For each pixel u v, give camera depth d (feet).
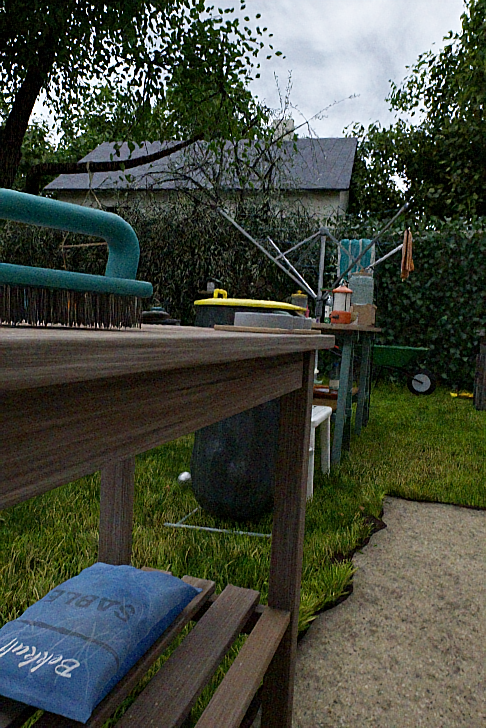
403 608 4.823
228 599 2.995
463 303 23.680
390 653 4.135
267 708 2.972
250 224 25.098
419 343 24.218
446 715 3.494
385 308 25.043
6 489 0.846
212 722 2.066
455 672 3.946
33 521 6.237
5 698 2.133
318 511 7.319
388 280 24.635
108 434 1.111
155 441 1.310
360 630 4.430
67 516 6.376
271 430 6.361
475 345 24.075
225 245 26.875
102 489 3.248
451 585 5.320
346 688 3.703
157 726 2.030
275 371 2.306
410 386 21.498
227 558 5.411
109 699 2.159
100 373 0.874
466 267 23.429
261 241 24.653
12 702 2.113
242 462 6.221
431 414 16.231
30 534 5.899
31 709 2.114
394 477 8.708
